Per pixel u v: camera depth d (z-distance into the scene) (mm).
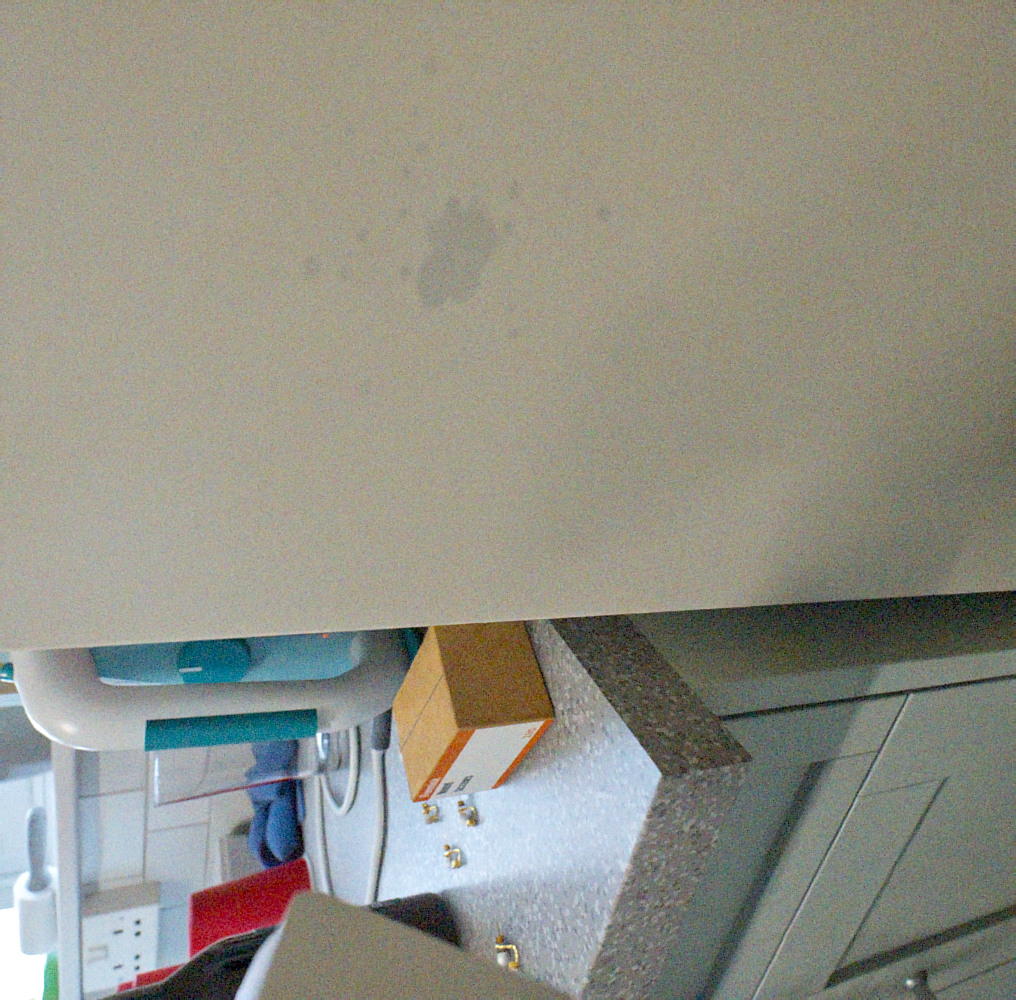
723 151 215
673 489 266
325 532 219
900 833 434
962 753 419
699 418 256
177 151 164
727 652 325
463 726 293
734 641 335
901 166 243
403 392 210
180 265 174
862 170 237
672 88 201
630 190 210
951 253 268
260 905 718
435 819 429
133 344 178
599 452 246
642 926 283
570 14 183
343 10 165
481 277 204
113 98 156
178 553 205
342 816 646
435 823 438
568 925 297
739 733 323
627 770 264
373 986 97
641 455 253
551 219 204
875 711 360
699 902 392
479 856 379
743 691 311
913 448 308
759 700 318
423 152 184
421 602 244
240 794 968
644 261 221
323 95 170
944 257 268
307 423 203
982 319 290
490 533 243
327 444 208
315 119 172
